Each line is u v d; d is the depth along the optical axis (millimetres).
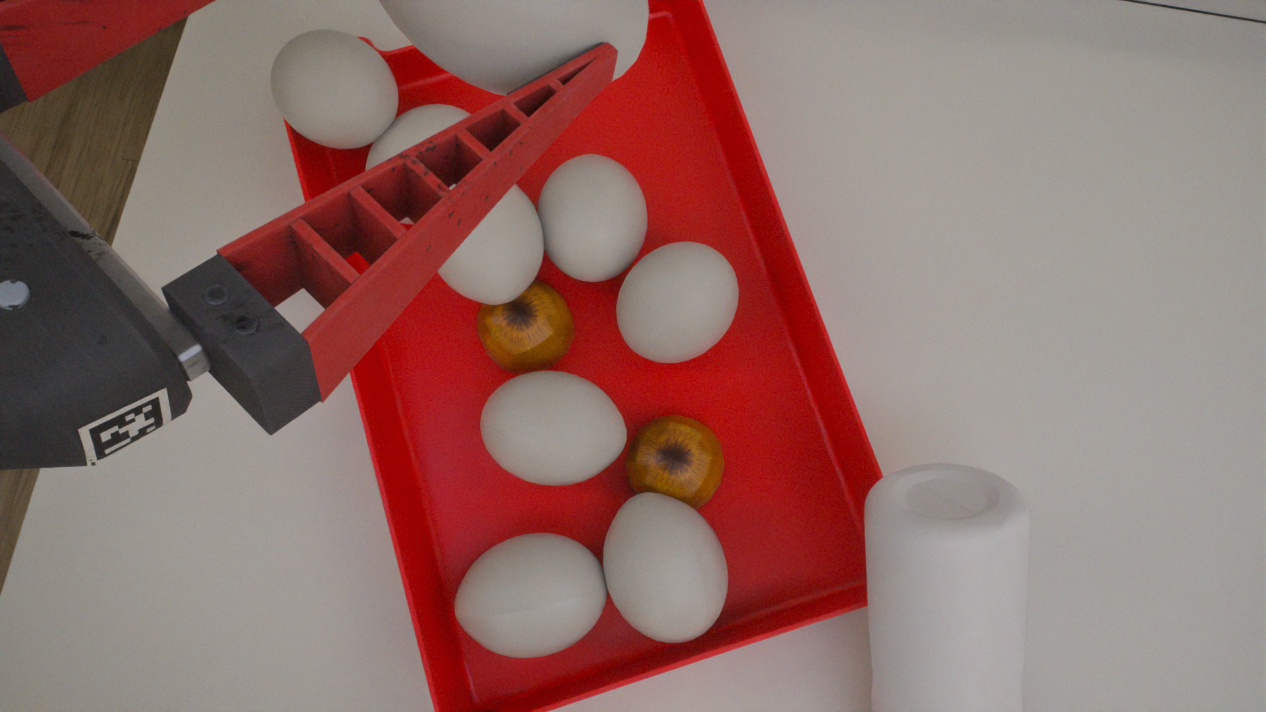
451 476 563
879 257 596
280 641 546
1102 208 601
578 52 247
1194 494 559
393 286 205
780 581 546
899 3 637
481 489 560
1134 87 620
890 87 623
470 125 221
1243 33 629
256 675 542
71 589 555
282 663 544
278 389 187
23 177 197
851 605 495
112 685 542
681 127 613
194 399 580
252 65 632
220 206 609
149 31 238
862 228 600
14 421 169
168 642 547
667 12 631
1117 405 572
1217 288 588
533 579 489
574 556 503
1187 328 582
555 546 505
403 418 571
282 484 567
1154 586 547
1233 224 598
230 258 190
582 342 581
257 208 609
